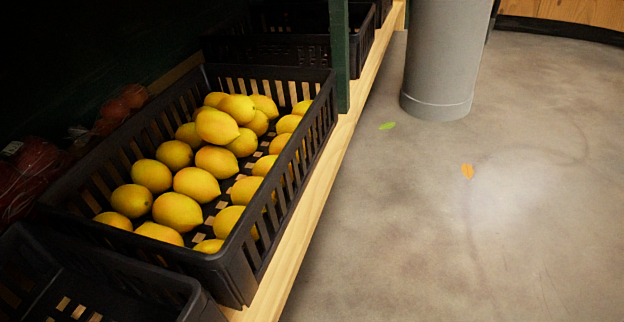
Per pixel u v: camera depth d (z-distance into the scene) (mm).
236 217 411
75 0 632
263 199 372
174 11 936
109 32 739
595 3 1131
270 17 1177
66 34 632
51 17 588
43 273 403
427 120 882
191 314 265
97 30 705
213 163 517
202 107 637
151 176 505
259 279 396
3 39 496
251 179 462
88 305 385
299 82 634
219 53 938
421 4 713
